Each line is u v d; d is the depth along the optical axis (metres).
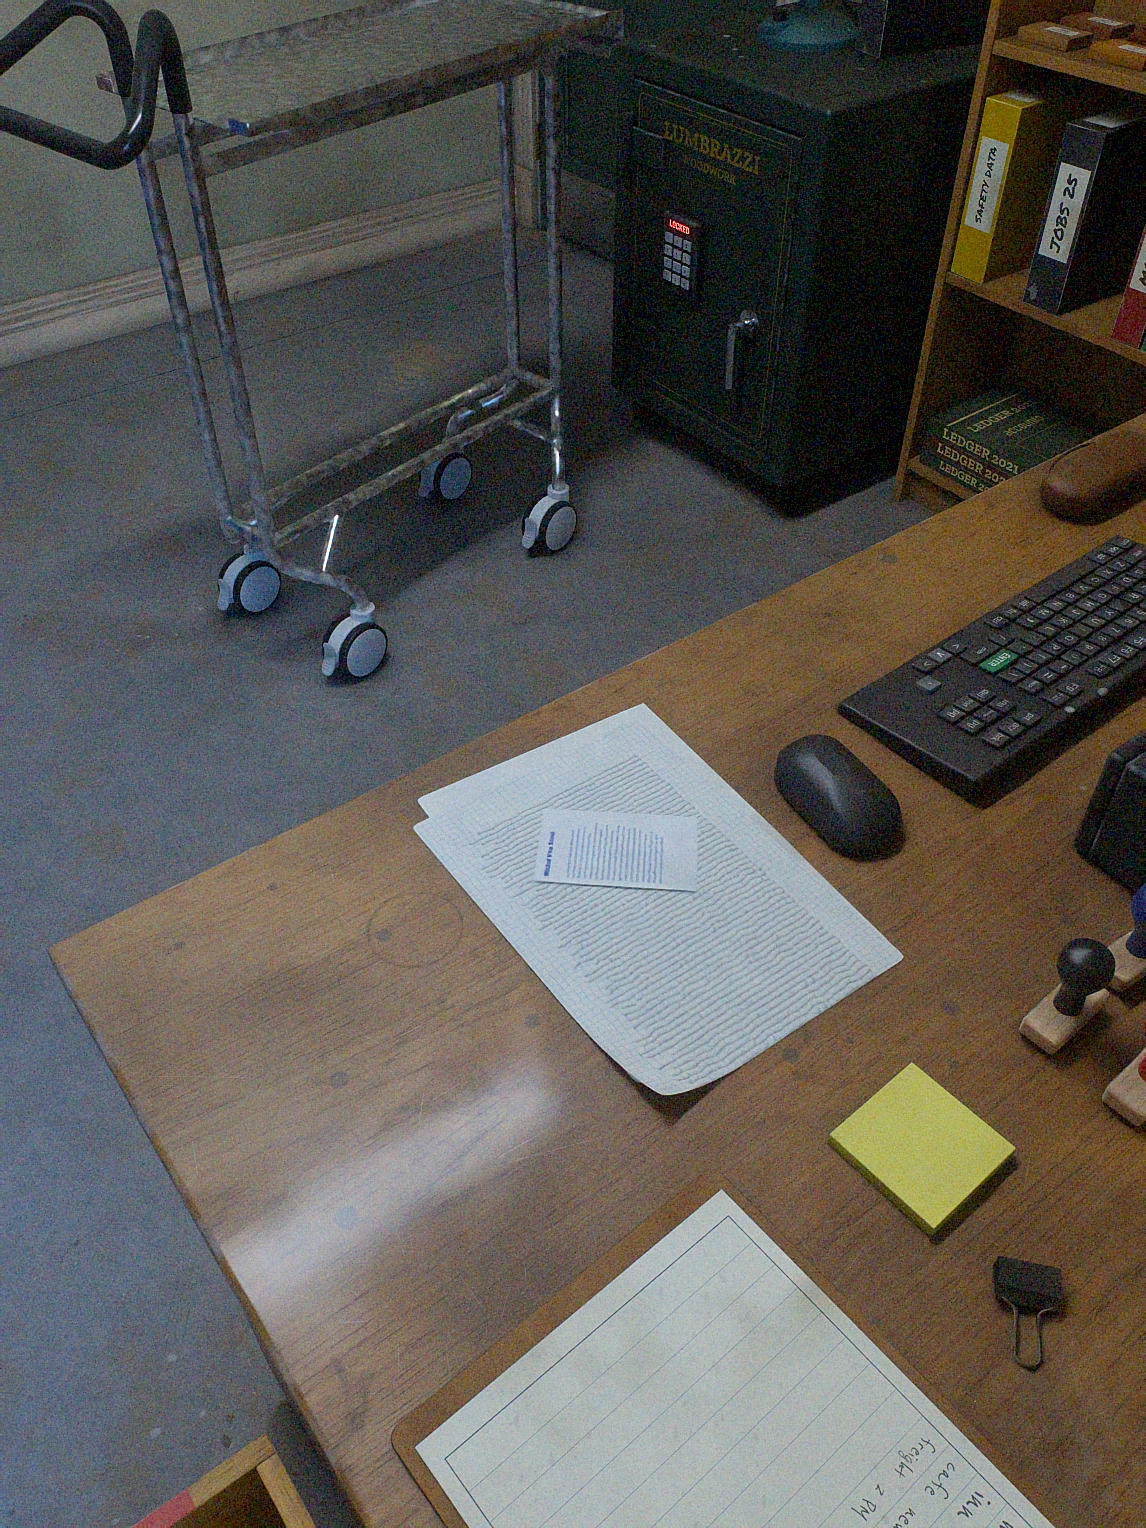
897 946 0.839
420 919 0.859
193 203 1.678
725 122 2.197
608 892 0.873
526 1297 0.669
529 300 3.393
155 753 2.087
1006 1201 0.707
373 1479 0.605
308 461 2.778
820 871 0.888
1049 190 2.219
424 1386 0.636
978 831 0.916
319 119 1.642
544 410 2.942
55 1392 1.349
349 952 0.839
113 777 2.045
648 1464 0.604
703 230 2.345
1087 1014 0.777
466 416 2.556
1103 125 1.981
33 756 2.083
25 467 2.768
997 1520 0.586
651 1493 0.595
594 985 0.816
